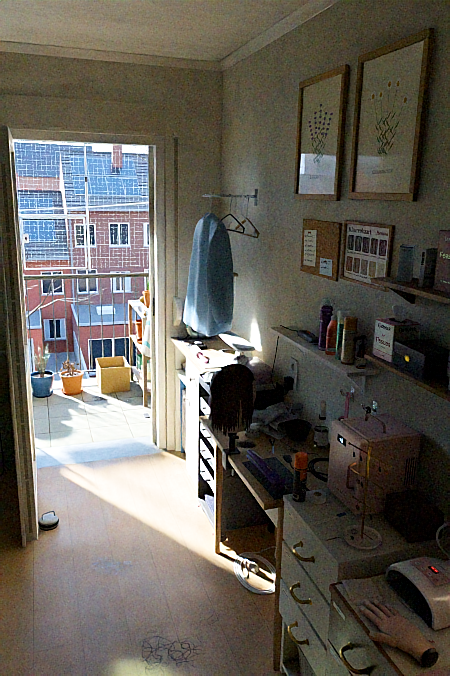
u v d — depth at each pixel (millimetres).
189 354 3471
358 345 2236
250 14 2555
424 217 1811
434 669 1312
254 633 2413
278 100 2805
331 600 1597
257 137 3092
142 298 5260
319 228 2457
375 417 1890
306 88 2498
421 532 1718
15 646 2318
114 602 2576
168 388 3977
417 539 1721
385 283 1780
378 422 1868
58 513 3271
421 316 1856
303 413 2752
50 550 2936
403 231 1919
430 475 1862
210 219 3019
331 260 2372
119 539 3040
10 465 3752
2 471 3733
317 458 2333
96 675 2188
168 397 3994
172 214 3686
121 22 2722
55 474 3715
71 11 2569
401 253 1762
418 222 1841
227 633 2410
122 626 2436
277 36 2754
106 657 2273
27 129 3312
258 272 3199
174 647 2330
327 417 2520
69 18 2676
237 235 3493
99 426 4479
